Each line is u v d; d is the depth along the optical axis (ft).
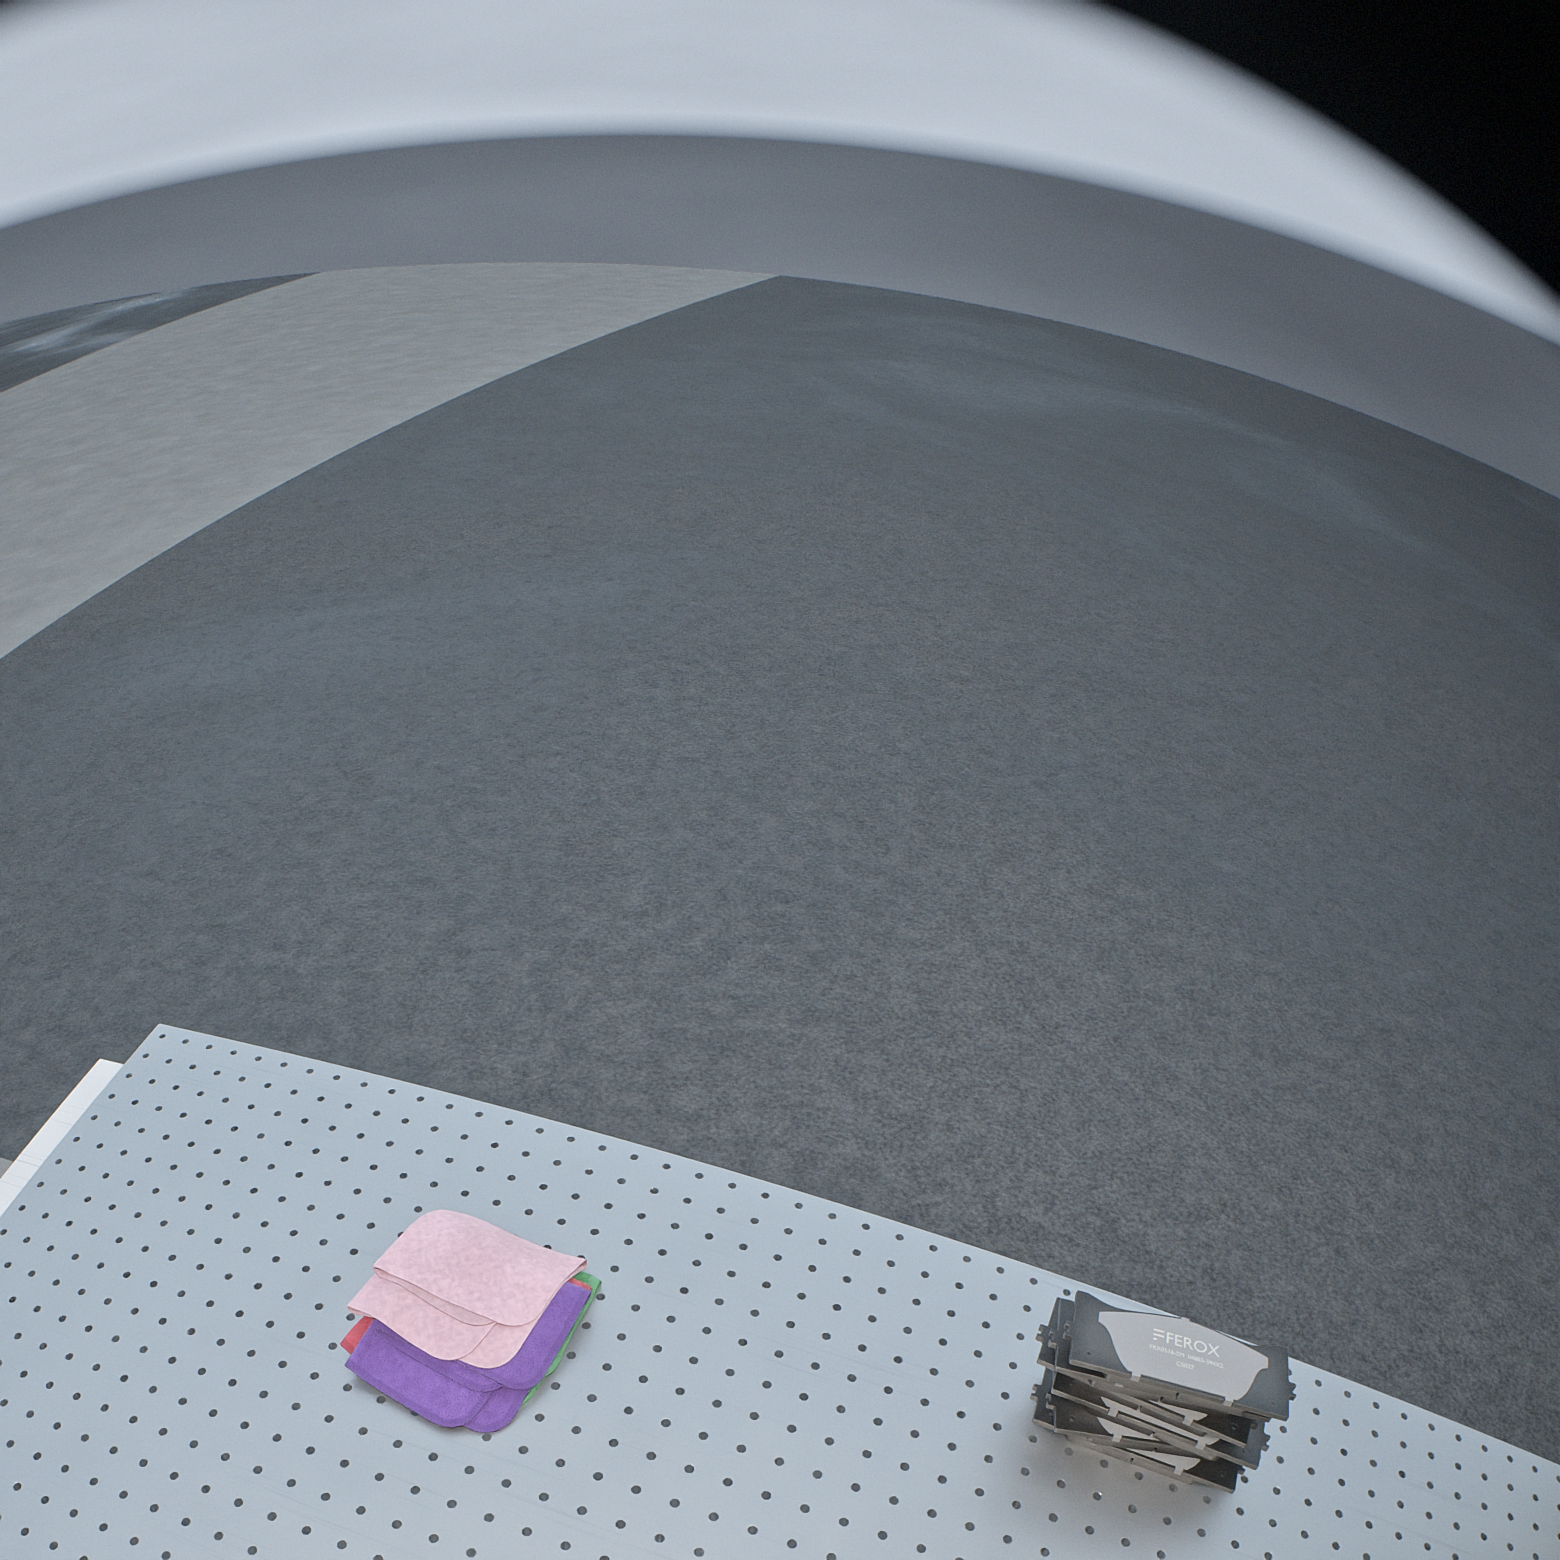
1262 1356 2.371
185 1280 3.012
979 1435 2.679
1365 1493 2.539
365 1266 3.002
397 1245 2.895
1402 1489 2.536
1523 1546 2.428
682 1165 3.123
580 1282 2.895
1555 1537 2.431
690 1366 2.809
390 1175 3.152
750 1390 2.769
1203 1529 2.525
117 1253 3.071
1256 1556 2.481
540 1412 2.765
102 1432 2.794
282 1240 3.060
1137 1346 2.399
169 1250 3.065
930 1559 2.533
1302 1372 2.719
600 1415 2.754
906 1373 2.772
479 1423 2.742
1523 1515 2.470
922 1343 2.812
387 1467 2.711
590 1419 2.750
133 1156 3.248
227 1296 2.978
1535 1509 2.475
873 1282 2.908
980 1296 2.874
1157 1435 2.517
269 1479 2.709
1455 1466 2.573
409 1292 2.830
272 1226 3.086
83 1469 2.744
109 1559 2.623
